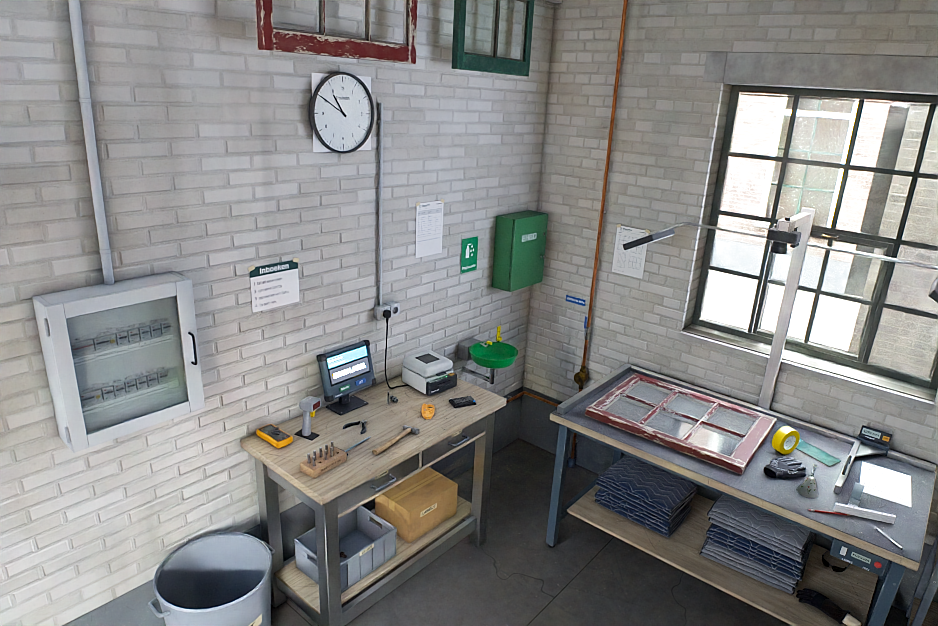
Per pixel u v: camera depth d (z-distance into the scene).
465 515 3.454
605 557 3.492
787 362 3.289
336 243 2.896
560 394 4.354
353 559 2.858
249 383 2.716
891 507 2.590
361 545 3.158
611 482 3.529
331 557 2.575
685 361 3.688
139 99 2.072
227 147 2.363
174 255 2.308
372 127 2.839
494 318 4.061
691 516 3.537
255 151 2.459
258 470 2.779
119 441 2.316
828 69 2.876
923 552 3.053
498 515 3.807
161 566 2.506
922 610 2.705
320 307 2.916
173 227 2.281
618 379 3.709
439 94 3.164
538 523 3.752
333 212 2.836
